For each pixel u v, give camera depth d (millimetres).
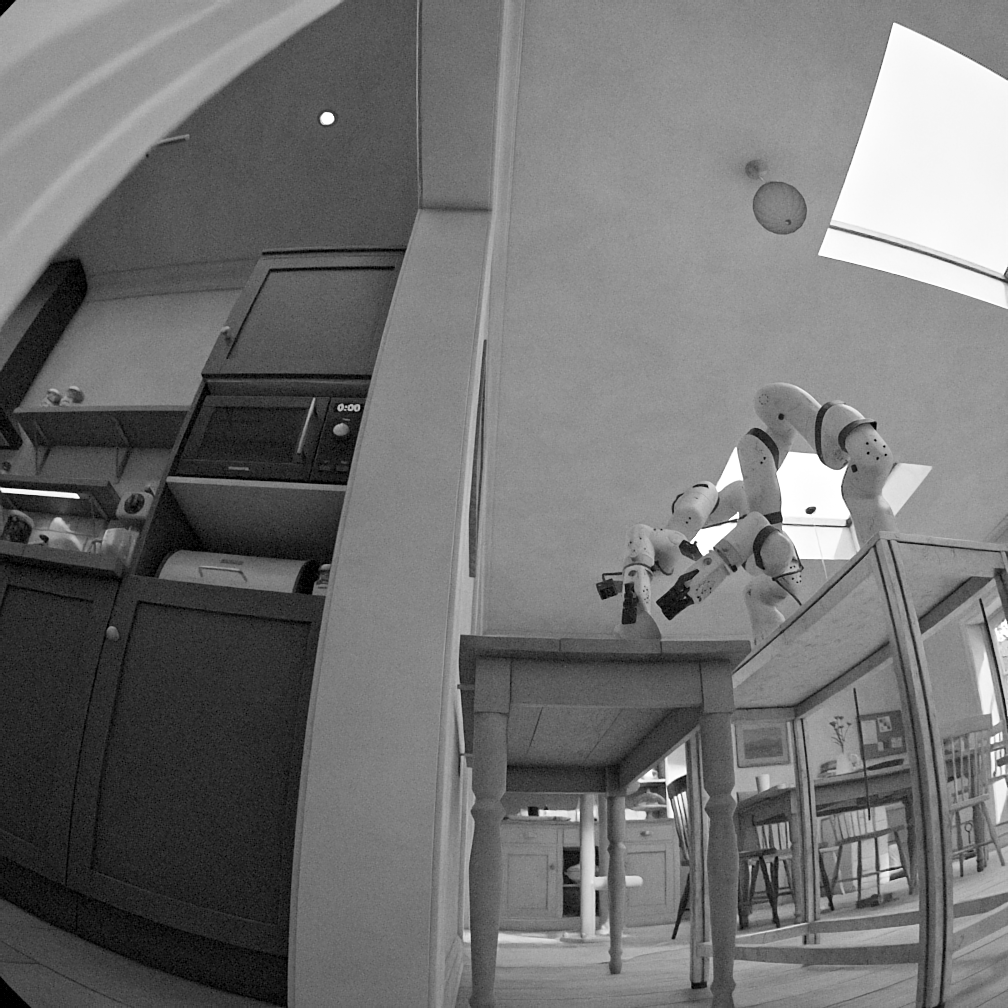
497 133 1638
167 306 2714
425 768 933
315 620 1269
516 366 3122
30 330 2301
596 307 2811
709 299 2737
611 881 1779
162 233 2581
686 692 1169
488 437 3519
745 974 1284
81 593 1239
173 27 69
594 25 1734
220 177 2374
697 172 2216
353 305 1858
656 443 3566
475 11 1303
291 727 1143
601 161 2208
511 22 1719
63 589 1238
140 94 66
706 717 1149
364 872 824
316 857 829
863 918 1094
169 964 833
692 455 3642
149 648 1198
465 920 3739
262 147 2277
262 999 832
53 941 680
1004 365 2850
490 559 4620
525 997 1216
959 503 3971
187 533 1610
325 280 1929
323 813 873
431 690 1009
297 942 740
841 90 1810
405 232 2696
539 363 3103
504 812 1035
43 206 52
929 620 1174
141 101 66
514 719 1542
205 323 2640
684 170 2214
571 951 2348
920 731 748
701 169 2202
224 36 84
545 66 1882
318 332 1781
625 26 1728
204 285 2780
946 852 635
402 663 1032
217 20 81
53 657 1146
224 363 1682
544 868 4104
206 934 859
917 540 949
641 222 2432
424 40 1373
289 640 1248
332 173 2421
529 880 4044
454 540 1182
